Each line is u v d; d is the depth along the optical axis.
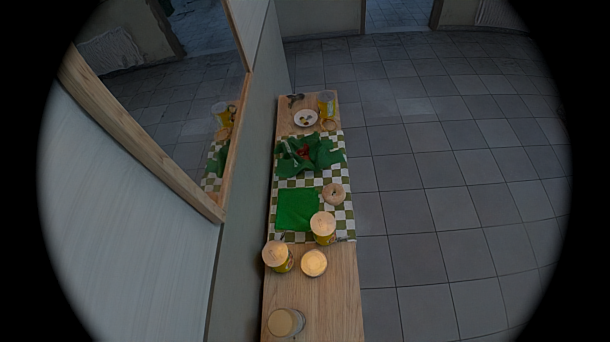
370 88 2.333
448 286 1.322
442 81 2.278
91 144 0.217
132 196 0.271
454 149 1.830
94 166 0.220
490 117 1.962
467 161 1.757
